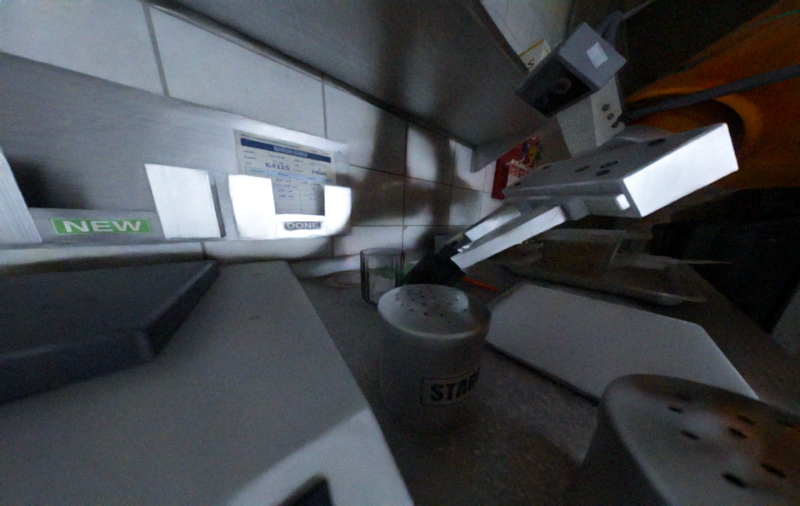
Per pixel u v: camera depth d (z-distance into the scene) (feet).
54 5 0.604
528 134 1.662
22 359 0.177
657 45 6.547
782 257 2.308
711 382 0.435
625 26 4.753
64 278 0.379
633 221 12.967
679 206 25.678
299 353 0.254
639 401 0.177
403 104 1.347
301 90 1.036
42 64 0.593
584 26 0.337
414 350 0.305
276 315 0.351
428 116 1.497
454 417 0.338
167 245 0.858
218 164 0.875
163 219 0.707
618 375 0.454
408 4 0.722
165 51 0.746
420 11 0.746
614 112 0.416
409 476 0.284
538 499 0.263
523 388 0.437
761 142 0.356
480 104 1.332
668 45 6.540
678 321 0.701
